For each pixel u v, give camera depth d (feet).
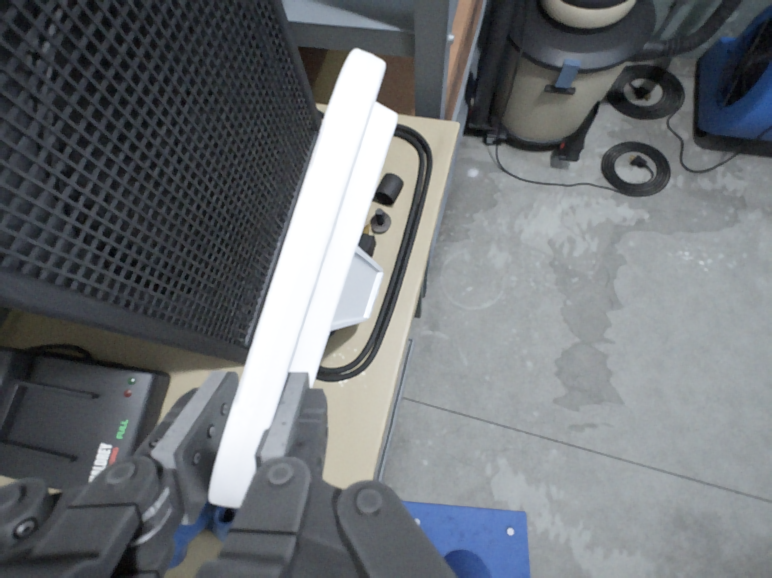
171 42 0.693
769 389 3.621
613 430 3.669
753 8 4.220
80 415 1.127
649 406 3.697
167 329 0.814
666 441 3.587
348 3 1.376
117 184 0.691
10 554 0.216
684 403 3.669
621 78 4.936
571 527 3.463
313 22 1.368
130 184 0.720
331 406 1.196
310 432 0.309
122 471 0.243
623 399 3.744
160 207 0.806
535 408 3.814
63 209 0.610
